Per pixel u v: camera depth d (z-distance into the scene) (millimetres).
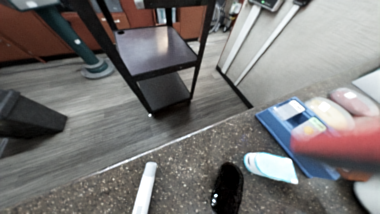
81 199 127
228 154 168
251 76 1133
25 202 122
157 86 1144
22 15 1051
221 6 1987
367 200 134
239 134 187
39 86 1250
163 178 144
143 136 1029
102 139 985
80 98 1205
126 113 1148
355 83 292
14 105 700
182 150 165
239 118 205
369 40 490
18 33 1138
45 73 1366
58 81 1312
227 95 1404
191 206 131
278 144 183
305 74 731
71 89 1262
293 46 743
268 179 153
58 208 121
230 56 1276
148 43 742
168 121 1135
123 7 1370
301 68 740
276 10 758
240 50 1159
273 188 148
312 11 618
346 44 549
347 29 533
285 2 711
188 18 1662
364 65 358
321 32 611
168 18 894
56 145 928
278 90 925
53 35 1253
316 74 682
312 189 151
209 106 1284
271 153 174
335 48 584
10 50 1221
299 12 666
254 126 198
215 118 1200
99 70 1364
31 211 118
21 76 1310
